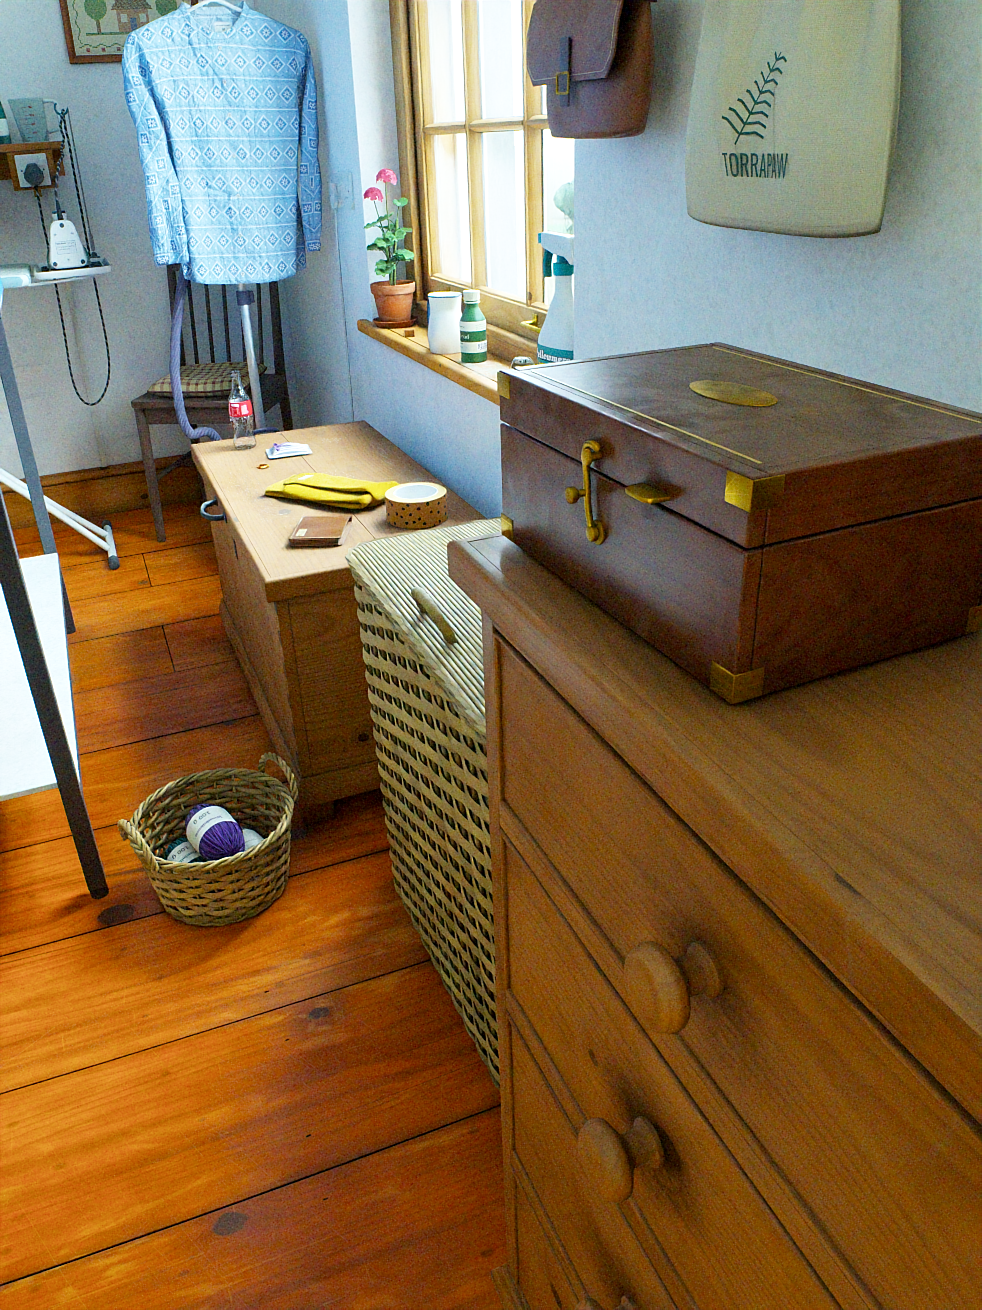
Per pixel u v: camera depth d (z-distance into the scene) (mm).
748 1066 430
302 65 2395
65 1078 1332
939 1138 318
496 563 580
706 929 441
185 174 2398
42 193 2944
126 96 2292
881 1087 342
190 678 2336
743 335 1114
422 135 2186
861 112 786
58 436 3258
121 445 3349
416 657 1156
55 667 1923
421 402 2233
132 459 3383
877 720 415
